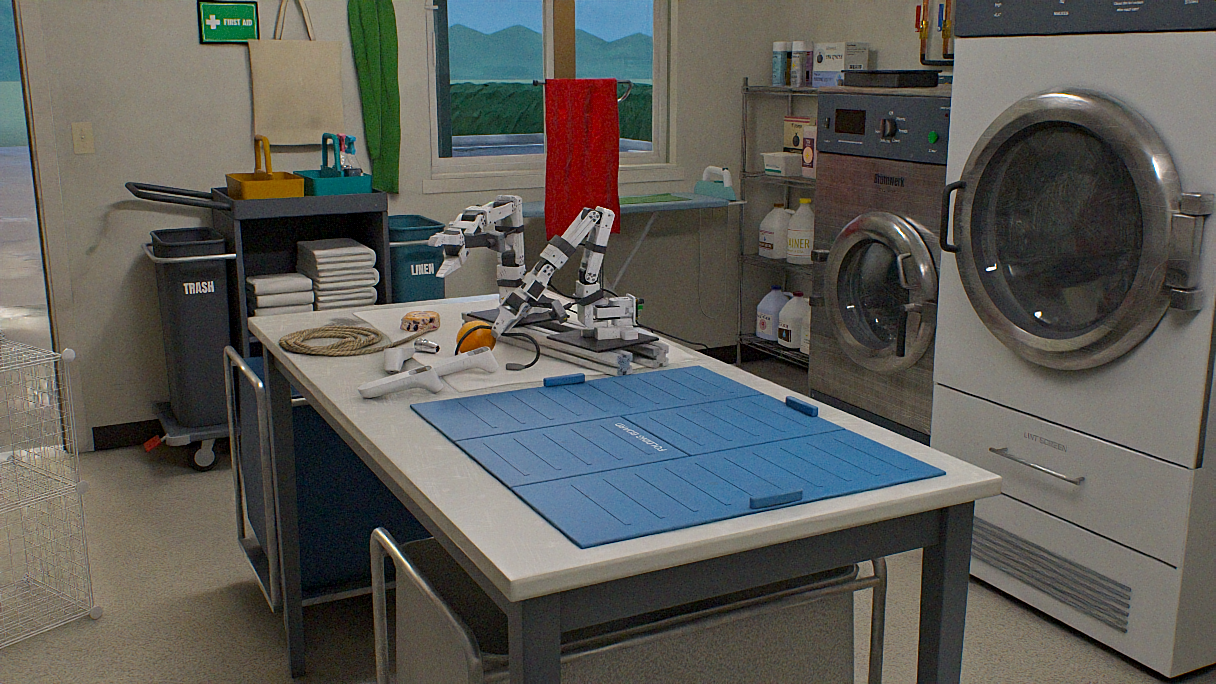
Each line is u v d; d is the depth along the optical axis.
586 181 4.457
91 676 2.919
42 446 4.656
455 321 2.684
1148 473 2.826
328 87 4.663
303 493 2.968
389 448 1.808
